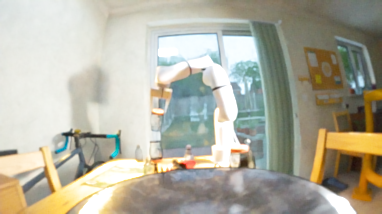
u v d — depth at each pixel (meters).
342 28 1.456
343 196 0.791
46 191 0.562
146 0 1.386
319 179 0.346
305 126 1.311
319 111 1.325
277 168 1.294
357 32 1.446
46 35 0.648
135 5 1.424
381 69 1.384
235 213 0.230
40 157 0.306
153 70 1.510
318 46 1.411
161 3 1.444
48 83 0.717
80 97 1.076
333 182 1.042
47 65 0.697
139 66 1.393
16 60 0.446
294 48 1.405
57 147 0.757
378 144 0.174
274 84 1.327
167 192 0.319
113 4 1.340
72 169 0.863
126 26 1.448
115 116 1.344
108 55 1.413
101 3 1.245
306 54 1.380
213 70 0.611
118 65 1.398
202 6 1.464
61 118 0.835
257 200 0.249
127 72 1.388
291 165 1.260
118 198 0.256
